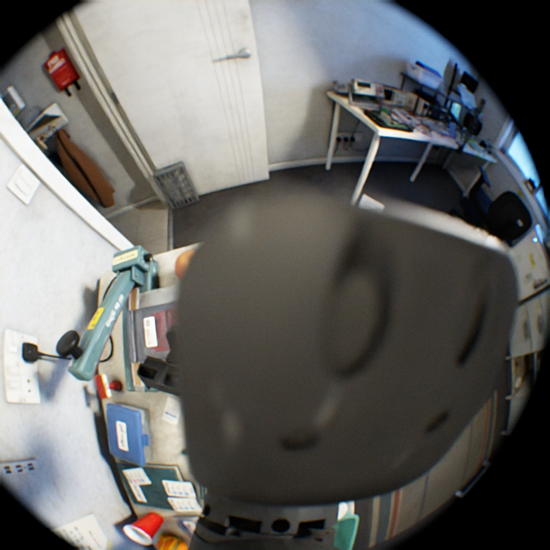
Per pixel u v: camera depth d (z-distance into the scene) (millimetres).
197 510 246
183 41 507
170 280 508
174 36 466
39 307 323
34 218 328
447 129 657
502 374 505
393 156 1470
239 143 1221
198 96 852
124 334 411
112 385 385
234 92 864
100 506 187
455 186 1307
